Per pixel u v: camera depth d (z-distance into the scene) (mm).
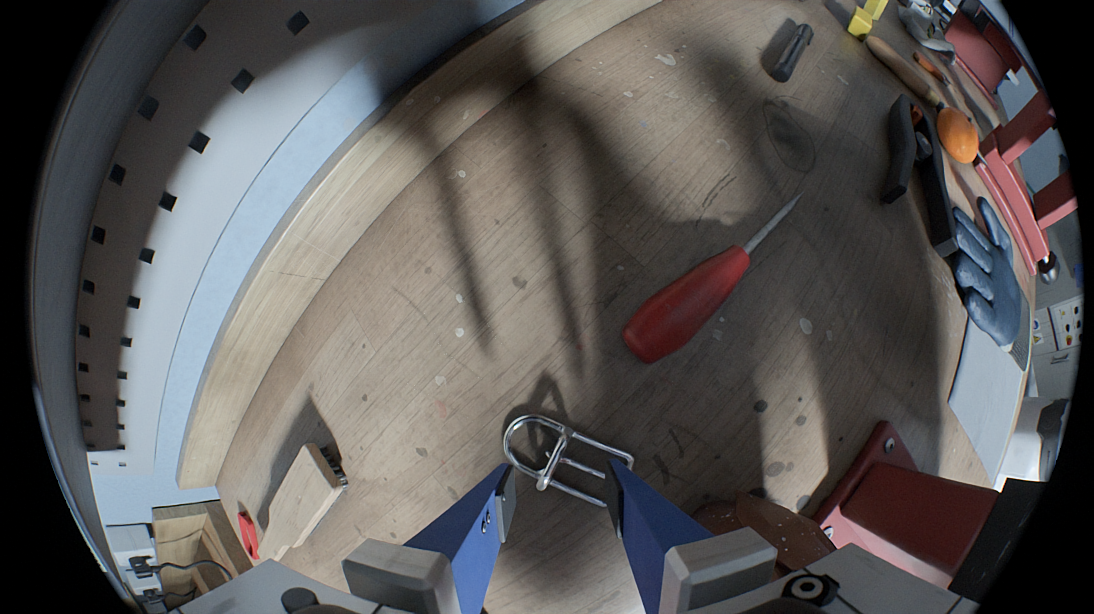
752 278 158
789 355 143
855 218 151
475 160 209
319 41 97
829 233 153
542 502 149
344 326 198
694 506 134
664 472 142
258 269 154
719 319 156
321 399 188
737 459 136
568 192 190
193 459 153
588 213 184
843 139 164
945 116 114
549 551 140
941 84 146
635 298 168
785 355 144
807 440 129
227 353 158
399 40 141
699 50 205
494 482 95
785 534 68
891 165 146
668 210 176
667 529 55
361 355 190
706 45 205
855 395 127
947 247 111
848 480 109
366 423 178
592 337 167
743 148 177
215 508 208
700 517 116
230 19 52
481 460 160
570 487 146
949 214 106
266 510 175
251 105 92
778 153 172
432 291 190
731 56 198
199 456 160
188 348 134
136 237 64
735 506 108
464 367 175
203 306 136
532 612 129
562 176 193
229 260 141
